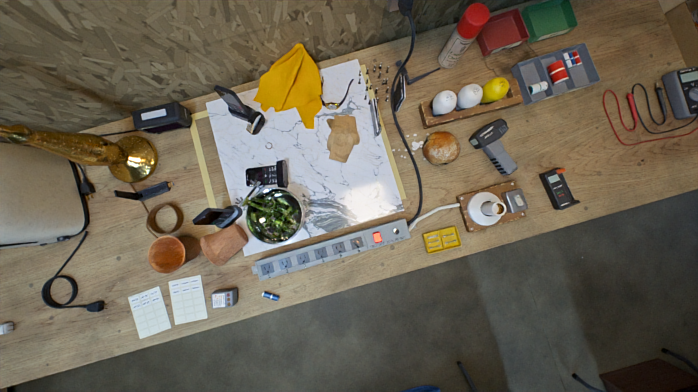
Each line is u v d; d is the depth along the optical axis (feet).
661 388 4.276
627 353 4.860
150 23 1.569
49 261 2.279
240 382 4.993
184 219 2.277
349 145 2.175
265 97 2.289
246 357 5.026
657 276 4.950
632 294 4.936
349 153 2.218
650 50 2.287
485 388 4.875
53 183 2.092
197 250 2.180
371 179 2.257
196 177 2.303
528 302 4.972
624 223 5.038
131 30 1.579
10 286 2.271
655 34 2.297
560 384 4.848
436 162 2.155
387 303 5.036
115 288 2.247
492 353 4.919
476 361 4.915
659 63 2.276
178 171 2.311
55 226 2.026
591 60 2.197
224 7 1.604
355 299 5.057
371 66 2.339
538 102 2.277
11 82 1.703
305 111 2.282
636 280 4.954
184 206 2.286
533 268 5.017
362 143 2.283
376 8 1.981
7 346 2.232
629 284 4.951
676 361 4.828
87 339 2.220
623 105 2.256
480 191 2.166
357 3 1.878
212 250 1.958
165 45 1.761
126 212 2.295
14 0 1.247
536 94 2.270
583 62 2.265
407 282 5.056
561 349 4.894
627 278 4.960
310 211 2.249
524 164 2.239
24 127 1.501
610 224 5.043
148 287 2.240
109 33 1.557
